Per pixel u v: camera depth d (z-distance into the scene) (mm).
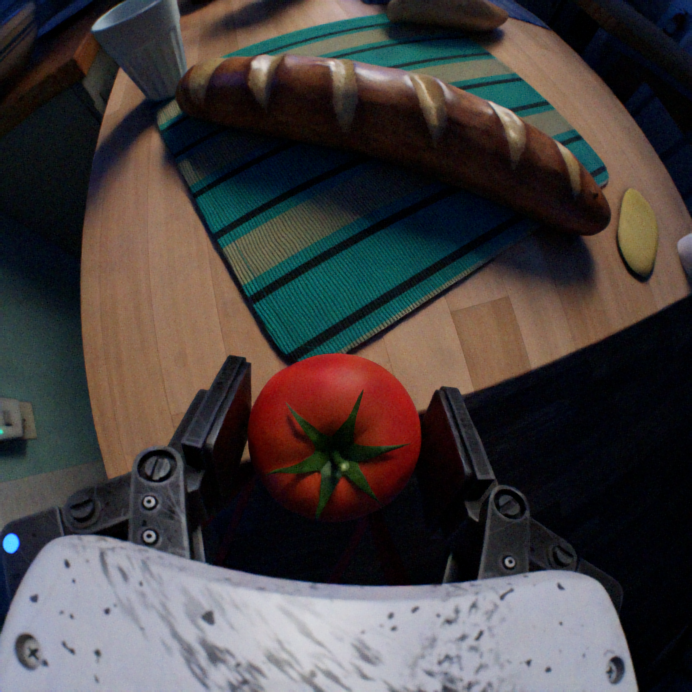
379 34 214
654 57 217
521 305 177
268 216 174
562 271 183
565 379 1097
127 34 107
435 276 173
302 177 180
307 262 171
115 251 171
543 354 173
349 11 227
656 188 211
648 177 213
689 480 1044
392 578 460
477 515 66
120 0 237
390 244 175
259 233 172
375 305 169
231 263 169
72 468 436
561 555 53
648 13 610
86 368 159
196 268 171
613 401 1094
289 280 169
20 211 364
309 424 85
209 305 168
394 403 92
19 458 317
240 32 214
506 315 175
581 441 1061
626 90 947
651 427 1084
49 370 459
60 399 475
